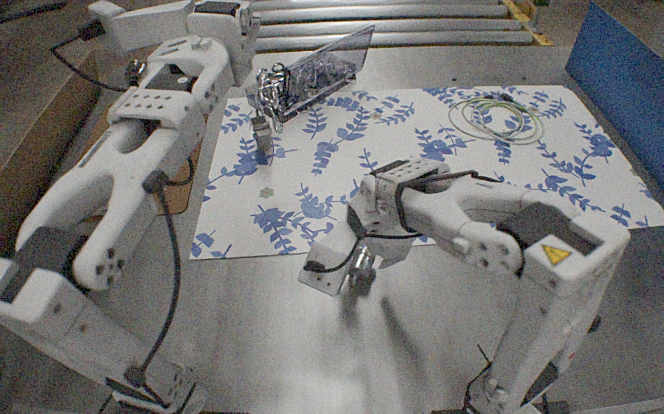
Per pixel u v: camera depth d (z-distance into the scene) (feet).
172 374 0.767
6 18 11.441
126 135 0.727
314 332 1.384
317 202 1.794
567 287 0.491
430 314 1.425
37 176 1.839
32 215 0.580
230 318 1.422
